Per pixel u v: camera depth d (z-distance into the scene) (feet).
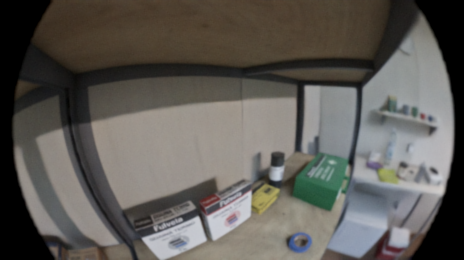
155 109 0.962
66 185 0.427
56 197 0.309
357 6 0.170
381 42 0.279
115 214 0.726
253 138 1.802
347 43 0.452
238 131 1.599
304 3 0.259
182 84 1.080
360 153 3.200
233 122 1.527
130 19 0.264
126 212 0.818
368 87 2.703
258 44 0.686
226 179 1.583
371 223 1.681
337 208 1.129
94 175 0.629
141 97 0.871
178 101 1.082
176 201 1.168
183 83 1.084
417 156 1.335
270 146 2.123
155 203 1.019
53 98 0.338
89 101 0.588
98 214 0.607
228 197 1.019
